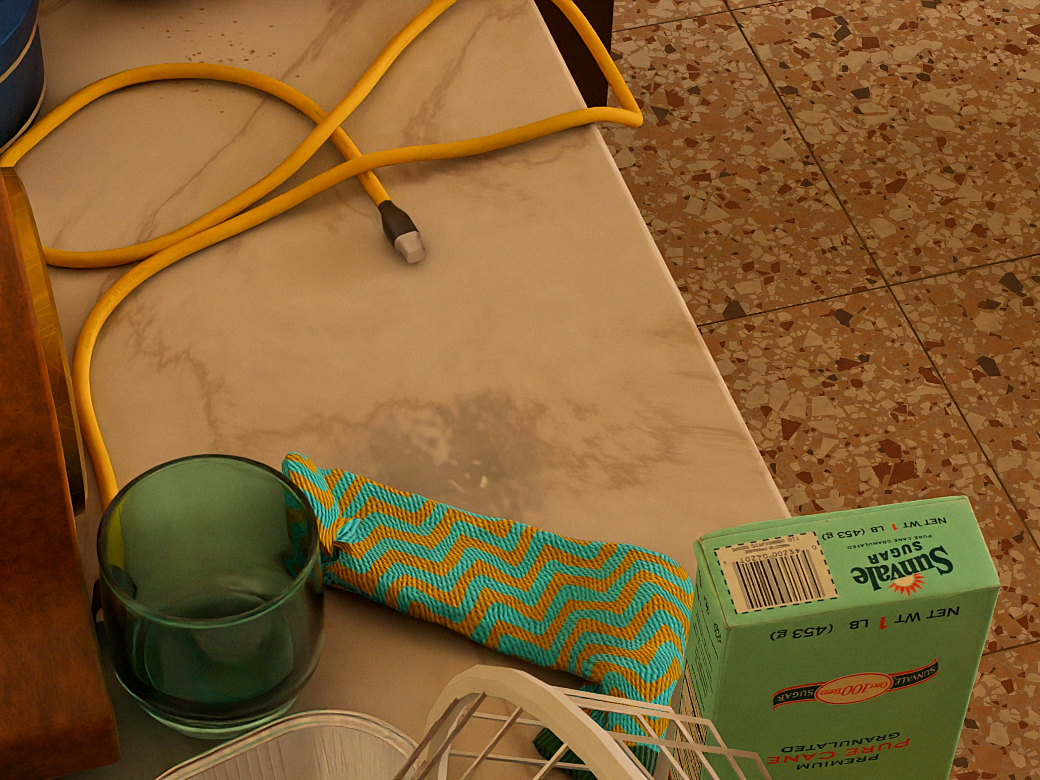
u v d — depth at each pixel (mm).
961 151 2436
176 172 1184
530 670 999
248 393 1092
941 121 2464
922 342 2266
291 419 1083
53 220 1160
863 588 806
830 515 828
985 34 2555
